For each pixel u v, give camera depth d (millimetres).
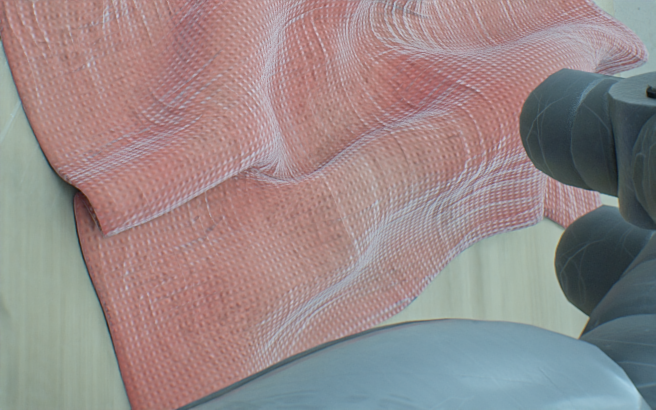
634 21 2145
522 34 587
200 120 447
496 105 503
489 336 105
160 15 473
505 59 516
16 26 439
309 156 502
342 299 496
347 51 518
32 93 437
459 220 530
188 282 453
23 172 432
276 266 466
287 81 501
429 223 519
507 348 104
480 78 510
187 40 465
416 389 98
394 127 497
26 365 418
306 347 483
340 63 513
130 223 432
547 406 100
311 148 504
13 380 414
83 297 435
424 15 554
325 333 489
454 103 506
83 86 450
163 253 452
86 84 451
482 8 579
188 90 454
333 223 476
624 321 115
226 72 456
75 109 446
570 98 185
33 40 442
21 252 425
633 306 118
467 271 542
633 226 196
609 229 197
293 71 502
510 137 506
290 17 499
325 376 99
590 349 108
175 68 462
